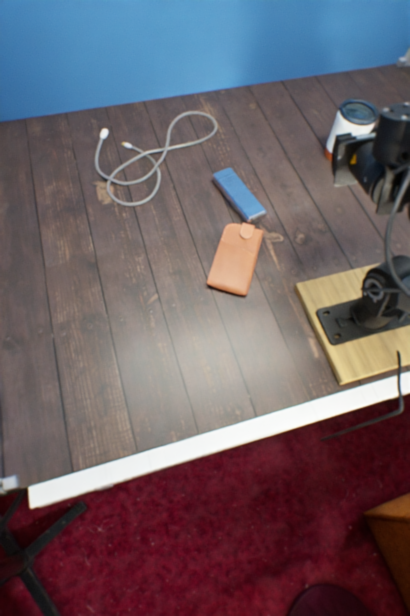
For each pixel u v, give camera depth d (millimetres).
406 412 1517
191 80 995
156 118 977
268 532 1309
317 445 1447
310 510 1345
